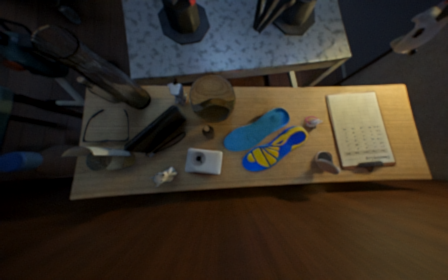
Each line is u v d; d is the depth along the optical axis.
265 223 0.266
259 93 0.471
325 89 0.497
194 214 0.321
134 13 0.491
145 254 0.196
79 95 0.889
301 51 0.532
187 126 0.429
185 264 0.174
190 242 0.216
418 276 0.161
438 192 0.466
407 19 1.324
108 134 0.404
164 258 0.186
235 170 0.421
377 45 1.260
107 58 1.018
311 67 0.573
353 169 0.457
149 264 0.178
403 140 0.490
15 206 0.504
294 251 0.189
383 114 0.500
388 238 0.221
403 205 0.351
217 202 0.399
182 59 0.481
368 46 1.251
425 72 0.694
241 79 1.092
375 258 0.180
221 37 0.510
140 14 0.493
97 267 0.183
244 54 0.507
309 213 0.305
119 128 0.410
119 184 0.385
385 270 0.165
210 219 0.292
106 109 0.415
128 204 0.420
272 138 0.449
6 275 0.195
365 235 0.226
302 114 0.473
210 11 0.523
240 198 0.428
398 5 1.340
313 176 0.440
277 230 0.240
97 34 1.040
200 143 0.424
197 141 0.425
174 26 0.471
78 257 0.206
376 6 1.323
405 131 0.496
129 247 0.215
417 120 0.713
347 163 0.454
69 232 0.280
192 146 0.421
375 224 0.259
